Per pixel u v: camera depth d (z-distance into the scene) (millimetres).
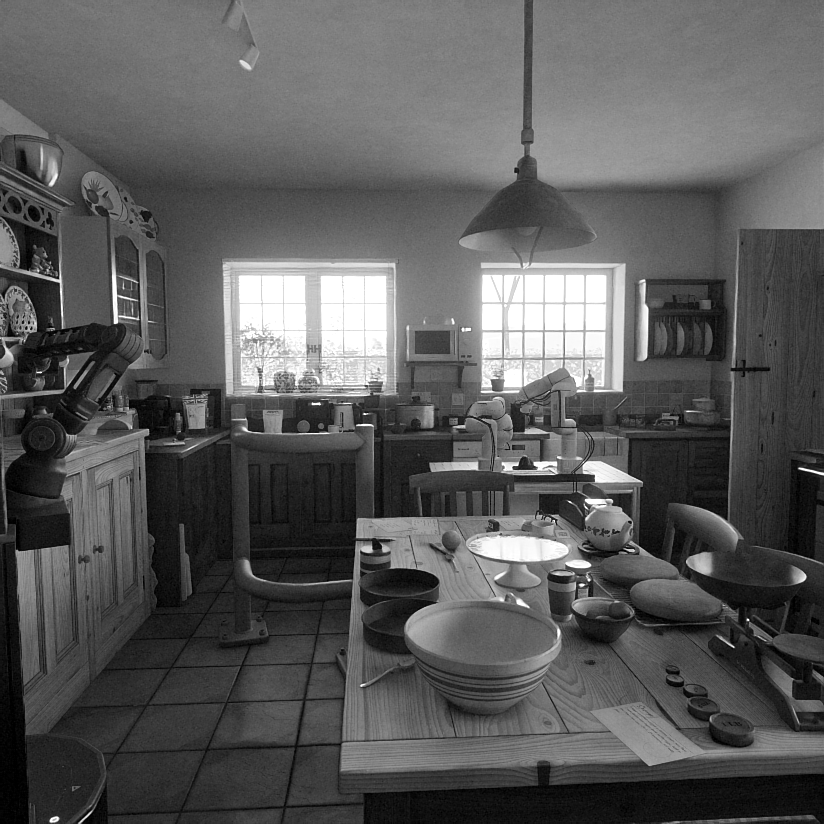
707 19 2376
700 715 1046
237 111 3237
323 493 4413
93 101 3102
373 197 4718
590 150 3855
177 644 3068
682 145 3775
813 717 1031
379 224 4735
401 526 2273
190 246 4670
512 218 1475
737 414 3203
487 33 2476
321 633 3186
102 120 3345
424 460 4302
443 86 2948
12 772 1452
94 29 2433
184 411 4295
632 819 1035
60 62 2698
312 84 2922
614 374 5094
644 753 957
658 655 1276
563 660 1257
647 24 2411
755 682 1126
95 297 3609
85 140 3642
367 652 1295
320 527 4428
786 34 2490
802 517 3146
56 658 2403
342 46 2572
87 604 2670
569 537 2129
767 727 1024
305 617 3386
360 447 2723
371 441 2738
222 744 2264
